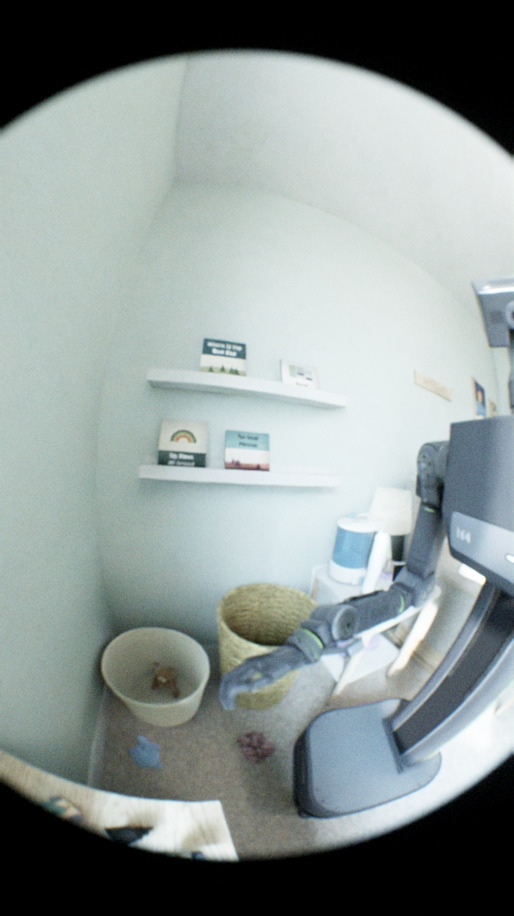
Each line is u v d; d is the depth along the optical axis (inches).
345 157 16.63
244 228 32.55
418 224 27.86
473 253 25.20
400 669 26.25
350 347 38.38
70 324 17.33
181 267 30.99
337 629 10.74
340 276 37.44
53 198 5.85
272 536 36.99
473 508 8.63
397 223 31.18
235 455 33.30
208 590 35.25
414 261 42.58
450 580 24.90
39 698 6.74
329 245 36.65
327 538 39.40
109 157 7.11
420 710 8.33
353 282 38.20
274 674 8.33
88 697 14.44
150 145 10.71
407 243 36.74
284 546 37.59
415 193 18.49
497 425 7.08
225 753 13.70
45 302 12.10
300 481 32.82
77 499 24.24
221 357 32.15
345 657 27.72
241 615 33.29
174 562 33.82
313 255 35.92
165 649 29.97
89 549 26.98
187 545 34.12
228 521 35.27
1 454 10.66
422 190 16.41
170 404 32.46
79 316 18.61
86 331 21.24
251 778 9.02
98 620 25.78
